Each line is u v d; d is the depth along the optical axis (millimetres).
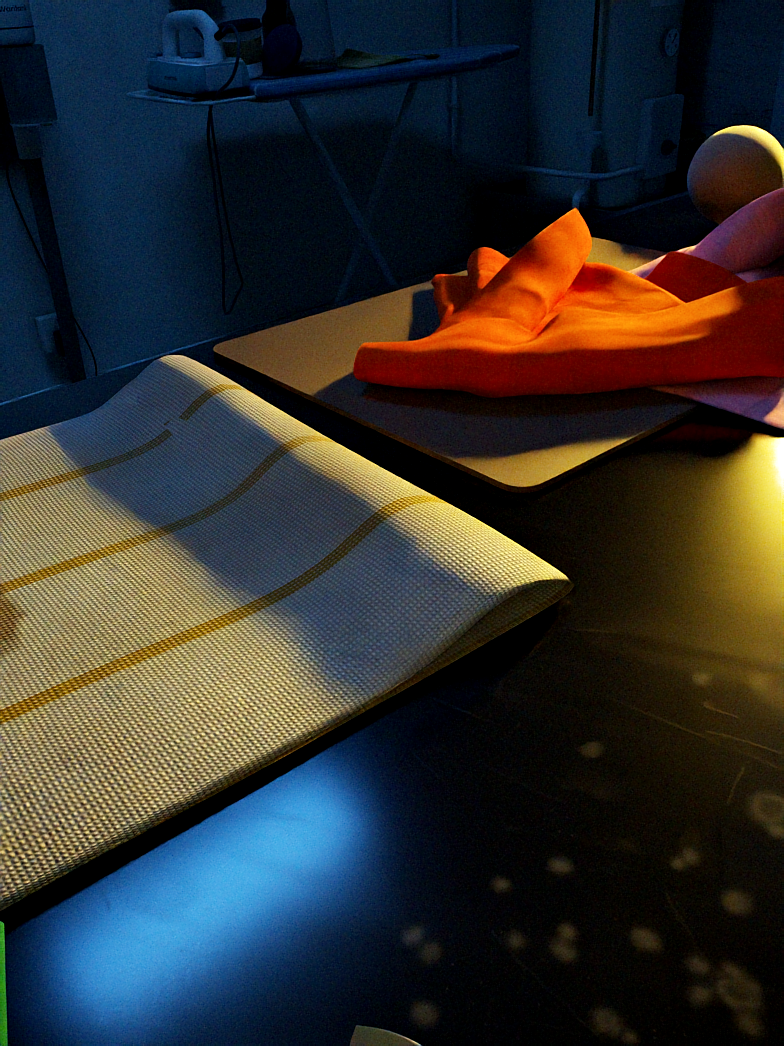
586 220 2592
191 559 310
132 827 217
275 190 2421
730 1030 176
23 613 288
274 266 2501
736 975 185
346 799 227
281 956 192
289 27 1905
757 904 199
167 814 220
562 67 2526
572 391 413
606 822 219
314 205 2520
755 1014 178
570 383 409
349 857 213
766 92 2660
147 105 2117
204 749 236
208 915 201
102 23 1990
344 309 534
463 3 2623
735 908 198
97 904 204
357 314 526
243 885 207
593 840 214
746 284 438
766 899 200
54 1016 183
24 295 2079
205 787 226
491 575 278
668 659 268
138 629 279
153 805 222
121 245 2191
